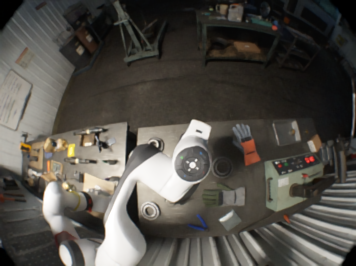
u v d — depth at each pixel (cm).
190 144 22.9
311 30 106.5
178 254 44.9
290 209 49.1
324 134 123.1
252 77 171.8
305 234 26.5
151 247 51.1
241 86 169.7
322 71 153.8
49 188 29.7
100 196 57.8
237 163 63.6
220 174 61.5
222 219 55.2
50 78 171.0
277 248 29.3
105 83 214.1
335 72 143.0
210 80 179.3
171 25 248.5
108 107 194.1
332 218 19.2
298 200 39.9
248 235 50.3
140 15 315.9
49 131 187.6
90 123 192.3
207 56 165.2
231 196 57.3
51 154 81.5
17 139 96.6
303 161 48.0
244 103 161.7
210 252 44.0
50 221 22.5
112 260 16.3
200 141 25.4
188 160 21.9
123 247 18.7
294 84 157.6
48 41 121.1
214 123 71.5
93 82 224.2
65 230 23.3
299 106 146.1
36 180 79.1
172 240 60.0
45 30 92.2
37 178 79.4
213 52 166.5
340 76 134.3
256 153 61.8
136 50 203.0
